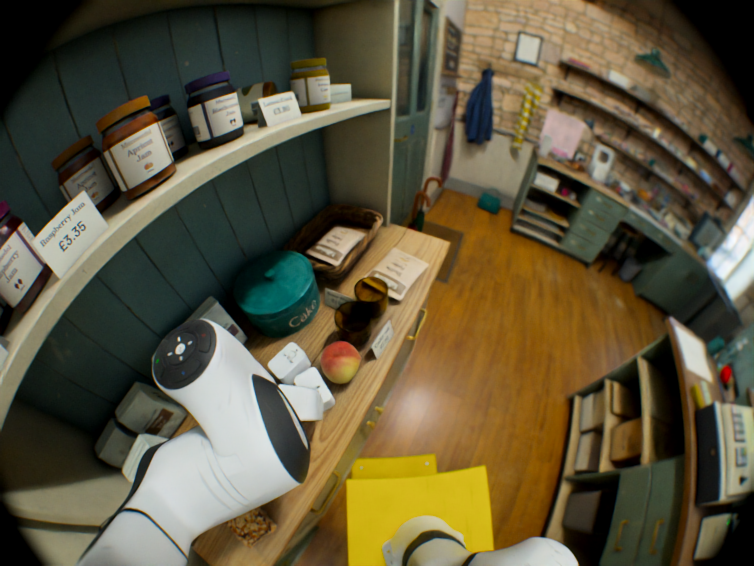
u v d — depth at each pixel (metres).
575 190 1.863
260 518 0.287
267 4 0.227
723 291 0.803
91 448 0.202
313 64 0.281
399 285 0.609
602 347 1.458
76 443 0.170
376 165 0.645
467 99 1.987
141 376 0.365
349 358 0.445
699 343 0.442
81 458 0.158
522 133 1.837
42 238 0.073
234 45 0.253
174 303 0.418
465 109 2.085
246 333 0.548
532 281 1.895
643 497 0.329
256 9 0.222
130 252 0.288
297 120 0.306
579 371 1.354
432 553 0.230
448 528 0.357
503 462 1.053
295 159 0.587
